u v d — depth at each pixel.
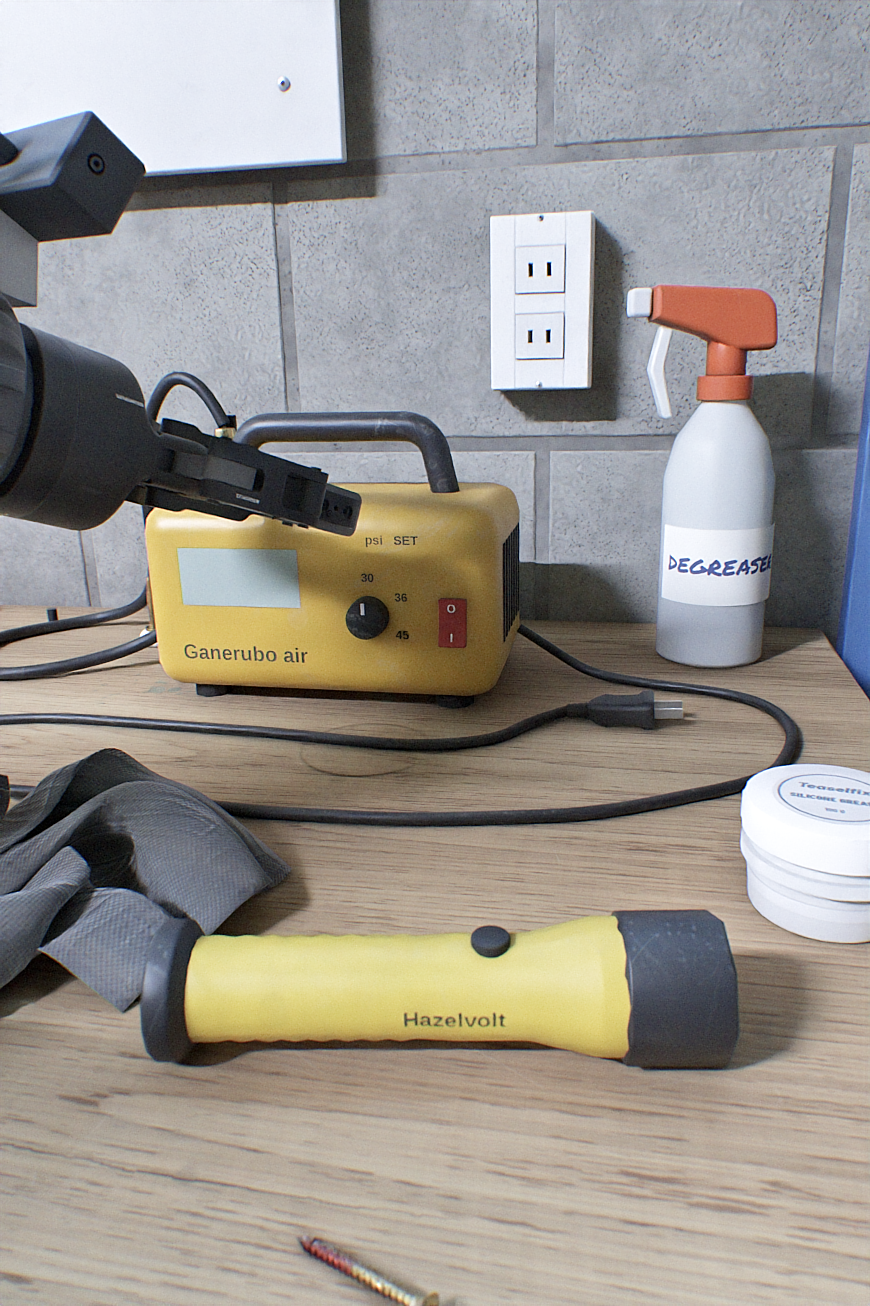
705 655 0.626
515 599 0.615
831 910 0.329
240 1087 0.274
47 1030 0.300
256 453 0.382
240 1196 0.238
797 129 0.627
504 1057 0.284
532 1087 0.272
